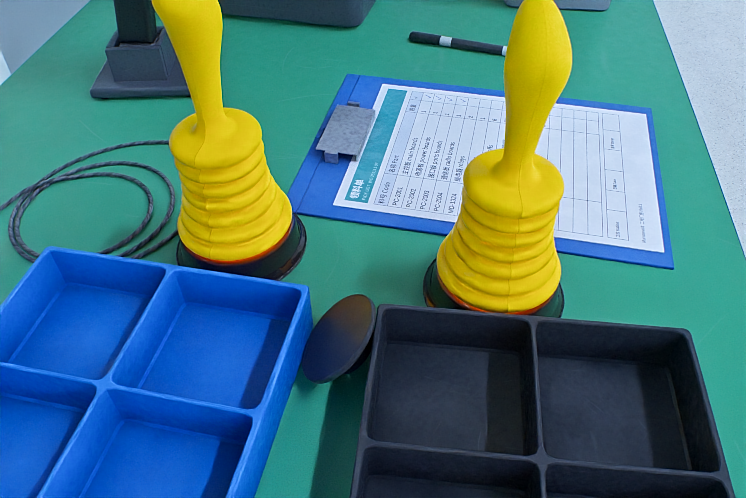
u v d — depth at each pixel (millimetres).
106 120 652
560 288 482
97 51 755
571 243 516
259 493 376
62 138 631
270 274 488
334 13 766
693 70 2175
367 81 693
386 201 553
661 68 715
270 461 390
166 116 655
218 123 427
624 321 463
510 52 334
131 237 526
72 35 786
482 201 391
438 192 561
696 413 378
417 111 650
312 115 653
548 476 355
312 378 414
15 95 689
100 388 380
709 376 429
